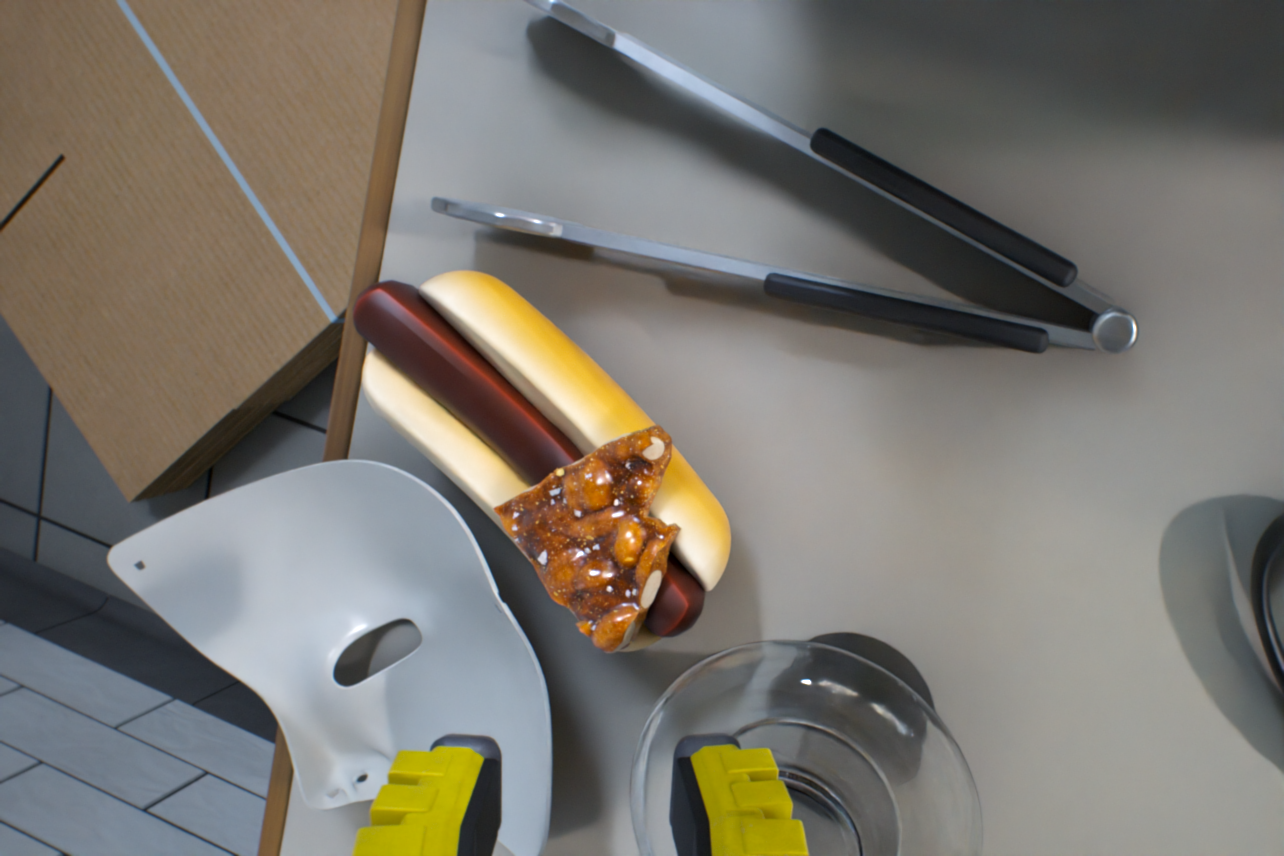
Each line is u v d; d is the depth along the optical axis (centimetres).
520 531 34.3
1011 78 32.3
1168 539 33.6
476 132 37.3
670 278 36.4
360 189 130.3
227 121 133.5
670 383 37.1
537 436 34.6
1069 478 34.1
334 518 41.0
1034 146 32.5
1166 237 31.9
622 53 33.3
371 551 41.2
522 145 36.9
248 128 132.9
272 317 137.2
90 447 163.0
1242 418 32.3
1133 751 35.2
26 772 129.4
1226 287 31.8
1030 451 34.2
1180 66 31.0
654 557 32.4
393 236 39.0
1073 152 32.2
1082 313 33.0
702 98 34.9
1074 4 31.4
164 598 40.4
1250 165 31.0
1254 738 34.0
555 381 33.9
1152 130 31.5
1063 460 34.0
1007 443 34.4
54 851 119.0
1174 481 33.2
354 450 41.2
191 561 40.6
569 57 35.9
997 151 32.8
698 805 20.3
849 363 35.3
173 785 134.3
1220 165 31.2
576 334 37.7
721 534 33.8
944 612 36.0
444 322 34.5
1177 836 35.3
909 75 33.0
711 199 35.5
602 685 40.2
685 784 20.9
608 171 36.3
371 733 42.4
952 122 33.0
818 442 36.1
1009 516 34.8
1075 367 33.4
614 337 37.4
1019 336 31.4
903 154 33.5
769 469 36.7
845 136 33.9
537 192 37.1
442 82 37.3
